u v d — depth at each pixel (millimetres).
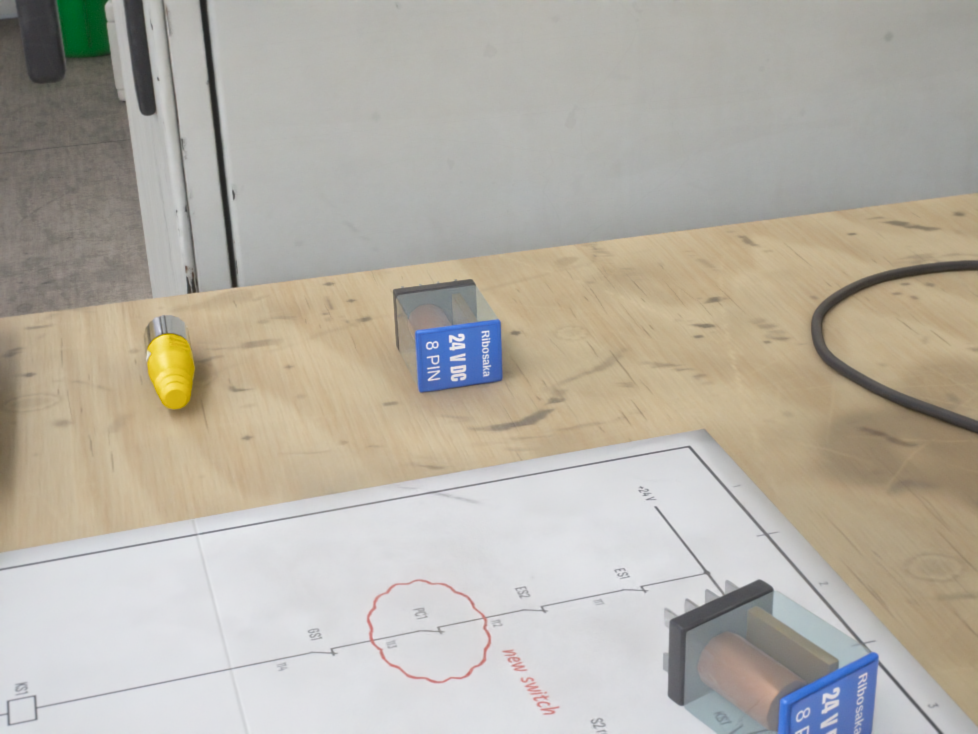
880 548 401
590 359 506
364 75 622
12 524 425
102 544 414
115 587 396
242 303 556
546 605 383
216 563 404
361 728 343
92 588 396
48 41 645
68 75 4283
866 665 324
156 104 651
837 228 602
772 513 417
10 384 503
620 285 559
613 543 407
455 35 625
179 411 482
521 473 441
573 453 450
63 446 464
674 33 648
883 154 697
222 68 607
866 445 449
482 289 560
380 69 623
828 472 436
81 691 358
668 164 673
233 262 656
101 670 365
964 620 372
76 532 421
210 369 508
